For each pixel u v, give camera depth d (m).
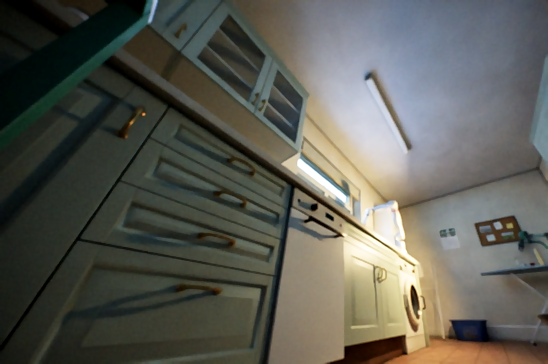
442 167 3.152
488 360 1.424
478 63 1.856
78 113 0.438
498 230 3.122
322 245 1.013
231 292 0.603
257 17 1.575
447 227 3.595
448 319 3.051
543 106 1.874
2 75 0.241
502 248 3.010
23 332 0.321
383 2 1.498
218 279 0.580
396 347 1.571
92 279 0.396
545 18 1.575
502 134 2.578
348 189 2.804
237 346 0.580
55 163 0.396
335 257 1.080
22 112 0.245
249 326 0.620
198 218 0.578
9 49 0.384
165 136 0.563
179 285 0.498
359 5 1.513
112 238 0.428
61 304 0.356
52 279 0.355
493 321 2.748
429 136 2.611
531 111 2.288
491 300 2.847
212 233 0.562
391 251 1.883
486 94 2.115
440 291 3.260
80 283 0.379
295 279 0.807
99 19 0.333
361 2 1.498
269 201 0.815
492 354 1.651
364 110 2.284
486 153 2.879
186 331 0.490
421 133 2.568
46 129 0.394
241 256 0.662
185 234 0.542
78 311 0.372
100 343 0.380
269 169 0.863
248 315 0.624
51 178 0.383
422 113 2.315
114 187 0.452
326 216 1.105
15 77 0.248
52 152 0.396
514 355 1.612
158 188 0.518
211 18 1.151
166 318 0.466
